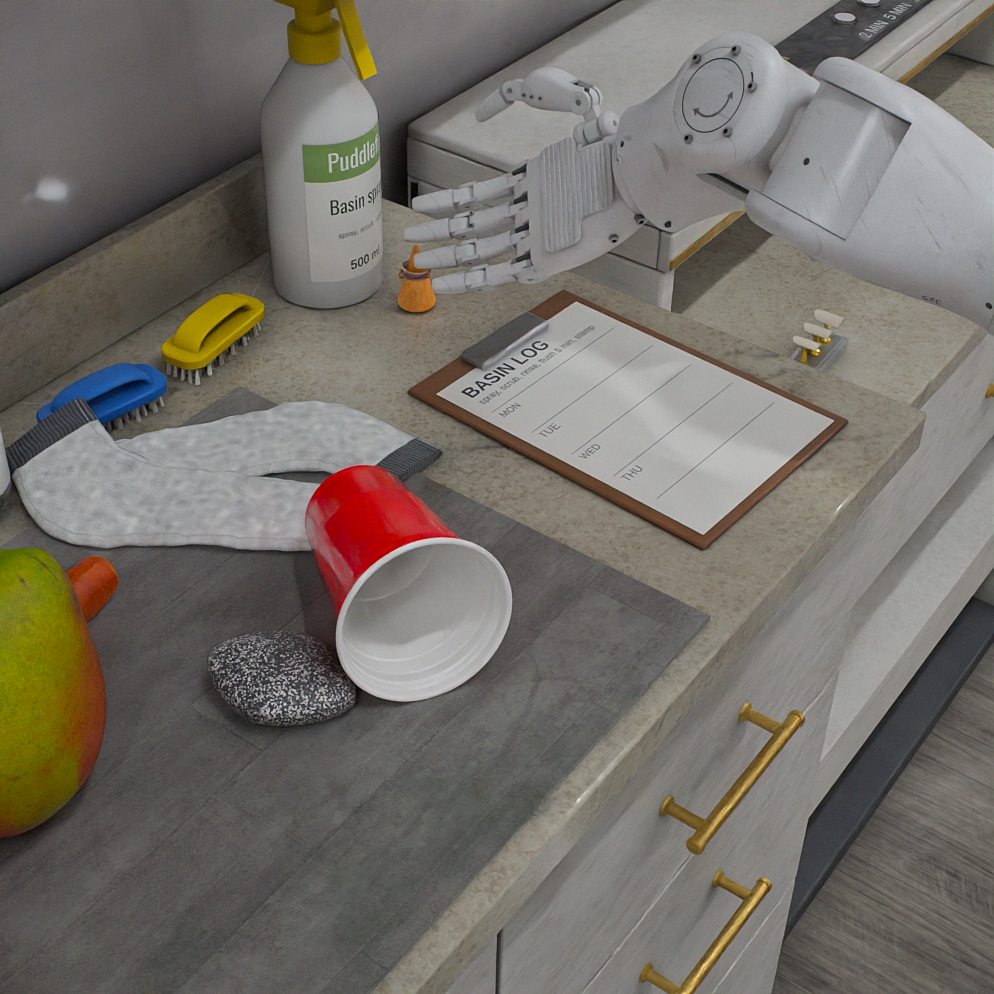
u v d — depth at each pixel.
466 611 0.859
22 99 0.988
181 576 0.909
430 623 0.872
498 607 0.837
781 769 1.173
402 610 0.885
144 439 0.994
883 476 1.017
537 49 1.398
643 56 1.389
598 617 0.888
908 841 1.866
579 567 0.920
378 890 0.745
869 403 1.052
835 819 1.851
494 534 0.941
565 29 1.469
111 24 1.024
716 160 0.892
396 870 0.754
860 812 1.859
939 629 1.794
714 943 1.093
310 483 0.962
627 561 0.929
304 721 0.810
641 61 1.381
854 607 1.738
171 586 0.902
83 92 1.026
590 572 0.916
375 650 0.853
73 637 0.724
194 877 0.749
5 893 0.741
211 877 0.749
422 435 1.019
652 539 0.944
